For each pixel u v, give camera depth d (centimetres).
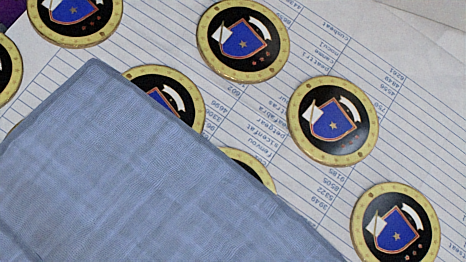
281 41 38.4
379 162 36.5
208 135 37.0
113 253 34.6
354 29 39.0
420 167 36.4
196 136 36.5
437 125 37.2
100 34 38.5
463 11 37.1
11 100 37.7
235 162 36.0
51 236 35.0
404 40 38.8
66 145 36.3
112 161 36.1
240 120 37.3
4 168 36.0
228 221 35.0
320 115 36.9
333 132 36.7
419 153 36.6
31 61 38.4
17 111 37.5
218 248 34.6
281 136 37.0
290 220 35.0
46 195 35.5
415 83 38.0
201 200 35.4
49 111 36.9
